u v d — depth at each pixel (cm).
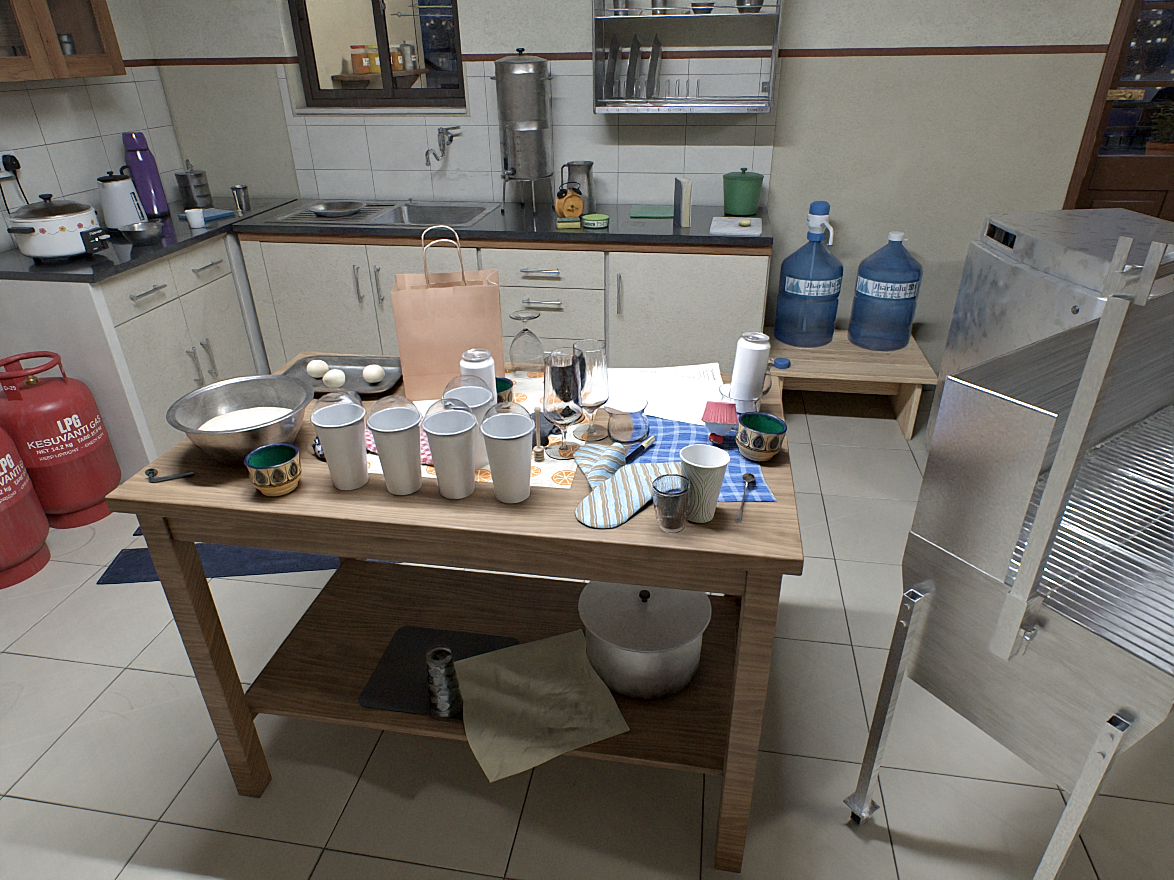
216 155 367.4
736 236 285.1
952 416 117.8
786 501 125.6
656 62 293.9
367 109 343.3
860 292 322.6
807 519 266.9
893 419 335.3
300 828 164.6
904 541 254.5
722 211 326.6
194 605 144.1
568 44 317.4
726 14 279.6
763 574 117.2
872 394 359.0
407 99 348.9
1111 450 170.3
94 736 187.6
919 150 313.8
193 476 135.9
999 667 122.9
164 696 198.7
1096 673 109.2
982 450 115.0
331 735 186.7
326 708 163.9
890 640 213.0
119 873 156.6
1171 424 170.0
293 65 345.5
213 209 341.4
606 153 335.0
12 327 267.8
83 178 314.8
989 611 121.6
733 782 141.3
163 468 138.7
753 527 119.0
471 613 190.4
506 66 299.0
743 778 140.3
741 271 293.4
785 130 318.9
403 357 157.5
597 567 123.2
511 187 349.4
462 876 154.6
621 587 171.3
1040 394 137.9
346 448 126.4
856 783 172.4
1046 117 300.4
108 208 297.0
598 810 167.3
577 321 315.2
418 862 157.4
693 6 287.2
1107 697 108.8
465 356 142.1
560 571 125.0
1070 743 115.8
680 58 312.7
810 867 155.1
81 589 238.6
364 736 186.2
